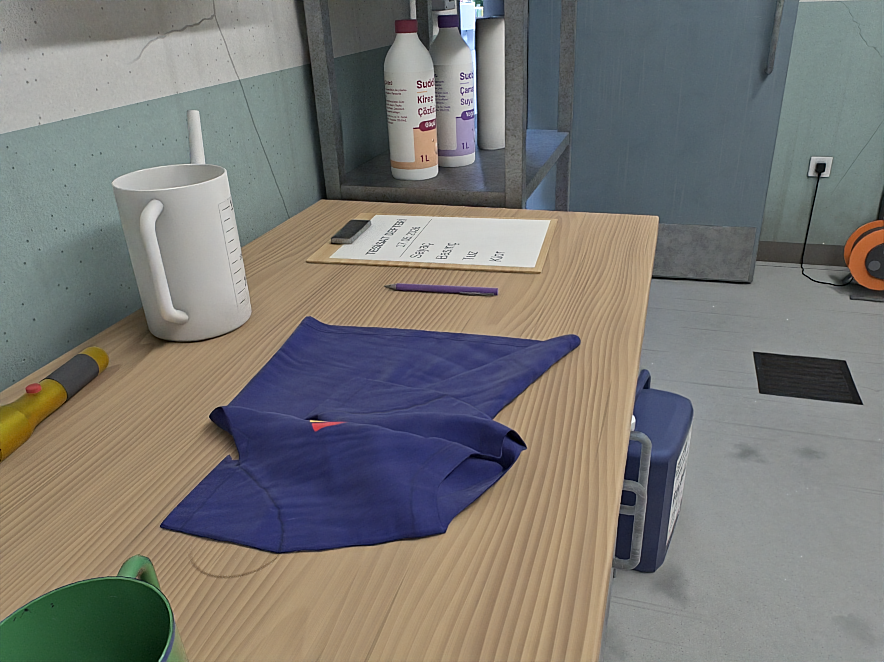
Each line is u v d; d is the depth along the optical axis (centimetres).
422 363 67.9
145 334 76.9
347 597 42.4
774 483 185.3
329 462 52.1
